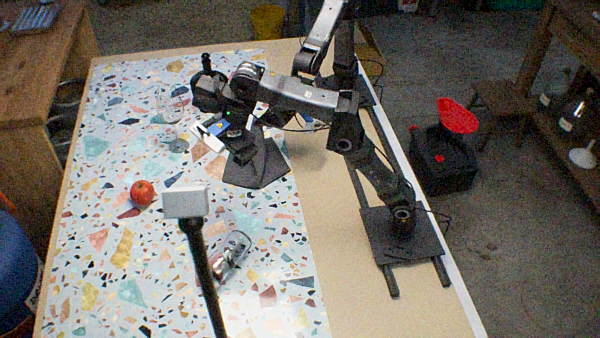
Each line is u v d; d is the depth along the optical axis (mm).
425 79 3312
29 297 1388
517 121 3013
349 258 1231
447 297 1153
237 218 1316
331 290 1164
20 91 1536
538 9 4181
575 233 2376
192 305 1126
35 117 1445
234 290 1158
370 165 1075
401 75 3338
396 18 3931
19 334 1392
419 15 3984
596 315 2040
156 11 3960
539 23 2559
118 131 1561
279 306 1130
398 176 1149
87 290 1143
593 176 2424
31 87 1552
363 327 1096
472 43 3686
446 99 2513
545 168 2713
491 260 2260
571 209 2492
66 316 1090
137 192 1288
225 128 1055
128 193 1371
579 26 2201
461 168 2472
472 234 2370
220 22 3831
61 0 2014
